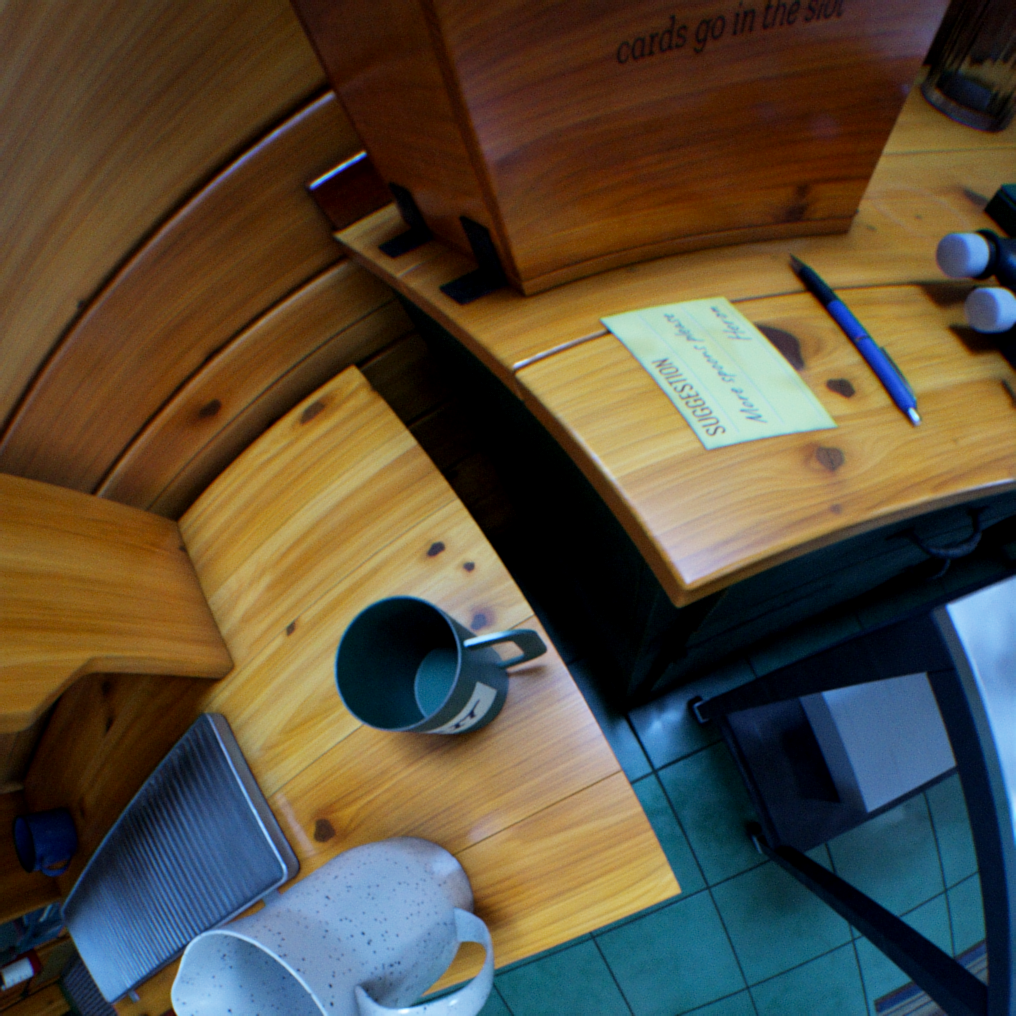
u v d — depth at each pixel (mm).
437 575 301
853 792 637
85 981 1890
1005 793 151
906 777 579
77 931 521
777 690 415
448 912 300
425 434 415
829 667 288
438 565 298
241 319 147
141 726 405
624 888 339
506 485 559
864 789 606
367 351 248
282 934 189
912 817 853
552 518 407
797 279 70
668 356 115
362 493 290
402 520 292
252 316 149
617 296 105
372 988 217
